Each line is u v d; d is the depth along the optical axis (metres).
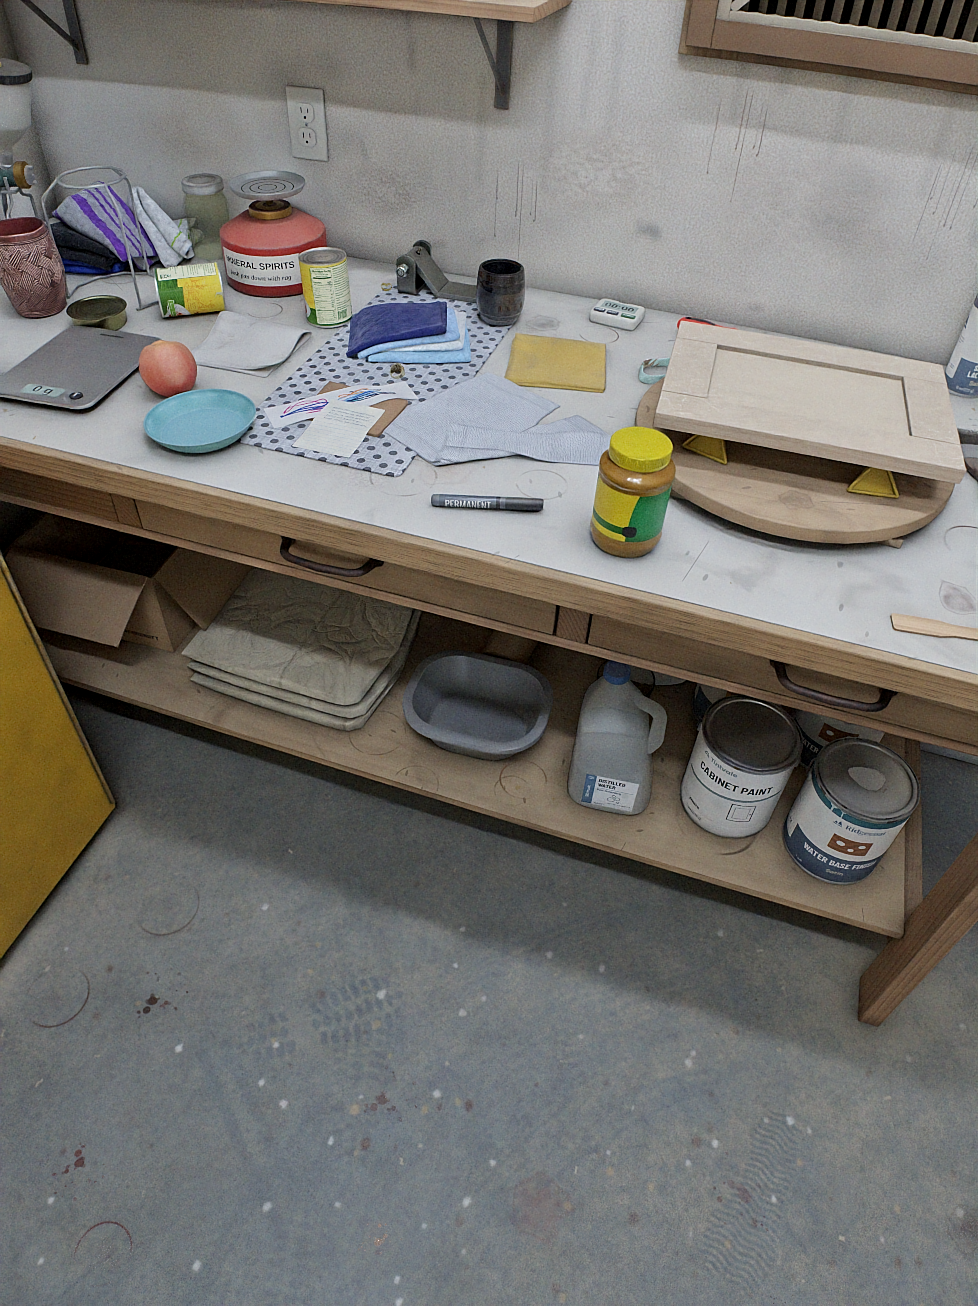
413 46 1.326
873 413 1.062
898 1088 1.425
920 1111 1.400
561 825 1.520
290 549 1.167
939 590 0.982
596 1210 1.287
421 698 1.640
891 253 1.306
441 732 1.542
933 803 1.845
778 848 1.501
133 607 1.611
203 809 1.770
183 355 1.176
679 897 1.669
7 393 1.182
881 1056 1.463
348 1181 1.303
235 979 1.522
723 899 1.669
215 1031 1.456
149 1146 1.324
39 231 1.310
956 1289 1.220
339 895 1.646
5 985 1.493
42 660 1.396
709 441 1.083
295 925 1.599
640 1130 1.370
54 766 1.492
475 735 1.650
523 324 1.422
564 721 1.688
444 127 1.395
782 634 0.920
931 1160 1.346
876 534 1.000
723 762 1.398
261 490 1.068
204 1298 1.187
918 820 1.573
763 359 1.151
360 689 1.605
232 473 1.092
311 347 1.339
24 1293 1.177
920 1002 1.533
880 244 1.303
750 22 1.137
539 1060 1.444
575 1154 1.342
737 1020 1.502
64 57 1.511
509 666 1.662
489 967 1.557
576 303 1.489
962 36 1.084
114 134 1.585
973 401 1.305
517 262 1.376
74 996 1.486
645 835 1.511
